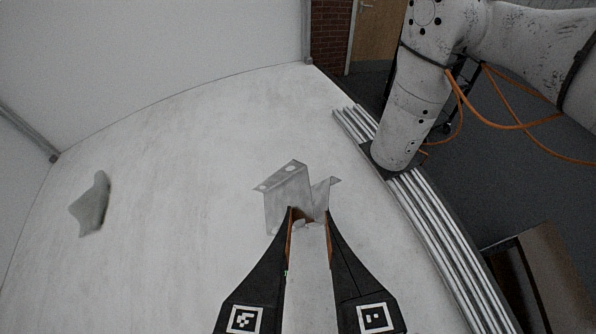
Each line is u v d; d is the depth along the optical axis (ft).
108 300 0.694
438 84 0.627
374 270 0.910
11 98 0.736
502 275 2.558
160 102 1.931
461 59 0.547
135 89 1.664
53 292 0.610
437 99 0.704
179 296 0.797
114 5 0.912
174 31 1.431
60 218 0.970
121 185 1.216
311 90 1.889
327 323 0.758
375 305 0.286
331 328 0.742
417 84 0.696
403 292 0.823
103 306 0.664
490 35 0.415
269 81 2.022
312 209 0.595
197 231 1.036
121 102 1.666
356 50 7.194
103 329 0.581
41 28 0.621
